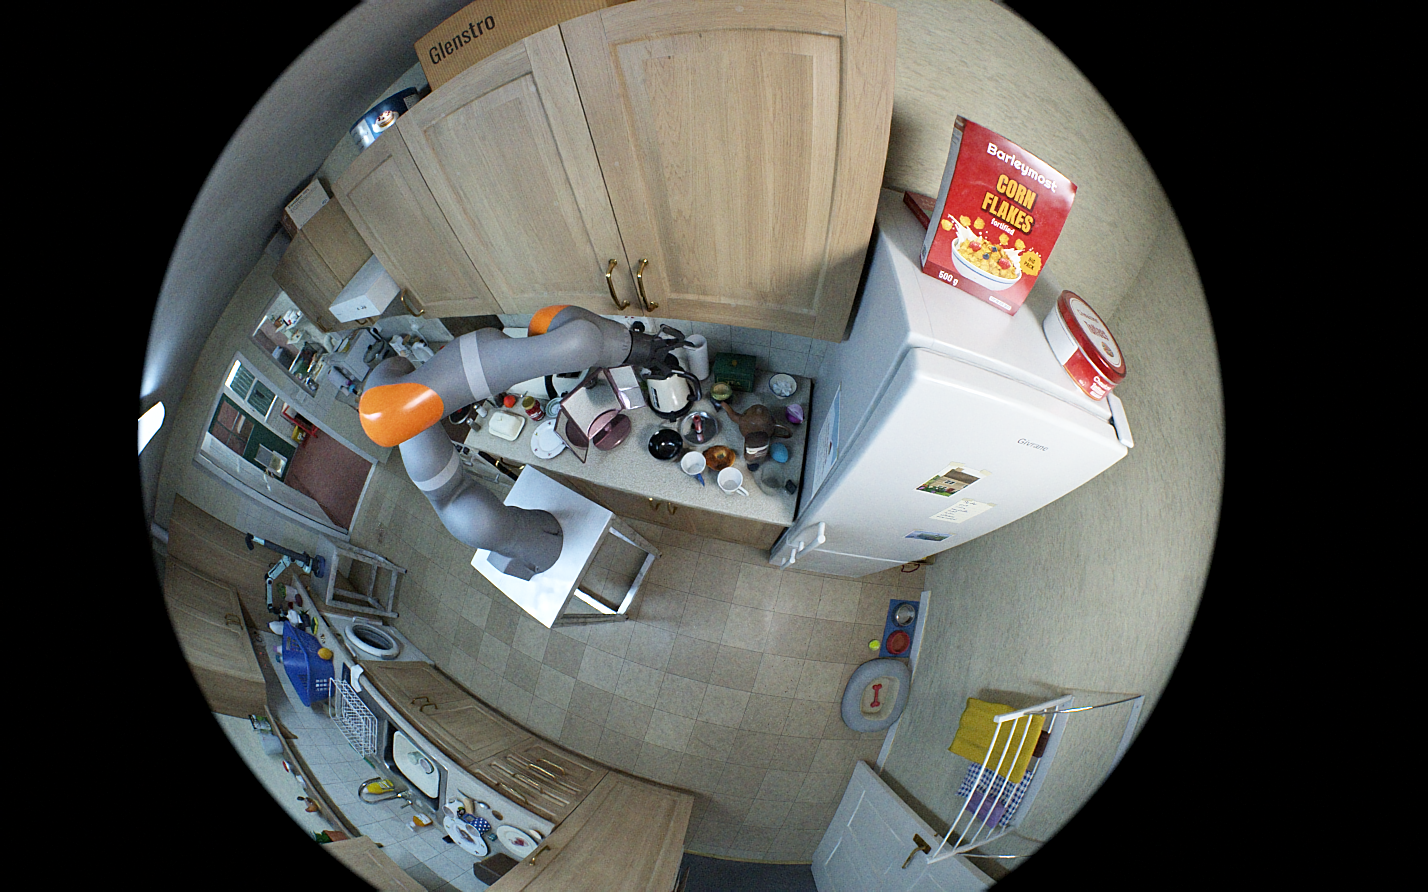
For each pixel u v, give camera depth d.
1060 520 0.662
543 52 0.248
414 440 0.582
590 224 0.600
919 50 0.211
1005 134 0.267
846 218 0.451
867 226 0.448
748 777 1.272
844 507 0.753
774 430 1.183
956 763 0.604
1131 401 0.339
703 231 0.569
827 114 0.302
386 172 0.440
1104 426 0.239
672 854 0.618
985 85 0.191
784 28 0.187
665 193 0.509
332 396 1.904
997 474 0.428
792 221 0.496
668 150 0.426
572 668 1.710
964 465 0.444
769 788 1.211
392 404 0.441
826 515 0.837
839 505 0.750
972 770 0.450
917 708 1.132
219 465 0.776
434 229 0.638
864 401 0.540
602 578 1.961
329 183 0.632
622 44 0.249
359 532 2.316
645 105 0.353
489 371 0.549
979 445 0.386
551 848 0.499
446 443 0.643
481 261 0.741
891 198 0.527
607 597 1.904
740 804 1.174
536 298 0.849
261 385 3.614
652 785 1.201
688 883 0.804
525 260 0.723
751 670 1.609
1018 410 0.294
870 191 0.389
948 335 0.343
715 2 0.165
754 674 1.595
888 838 0.500
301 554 1.144
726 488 1.173
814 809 1.067
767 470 1.189
